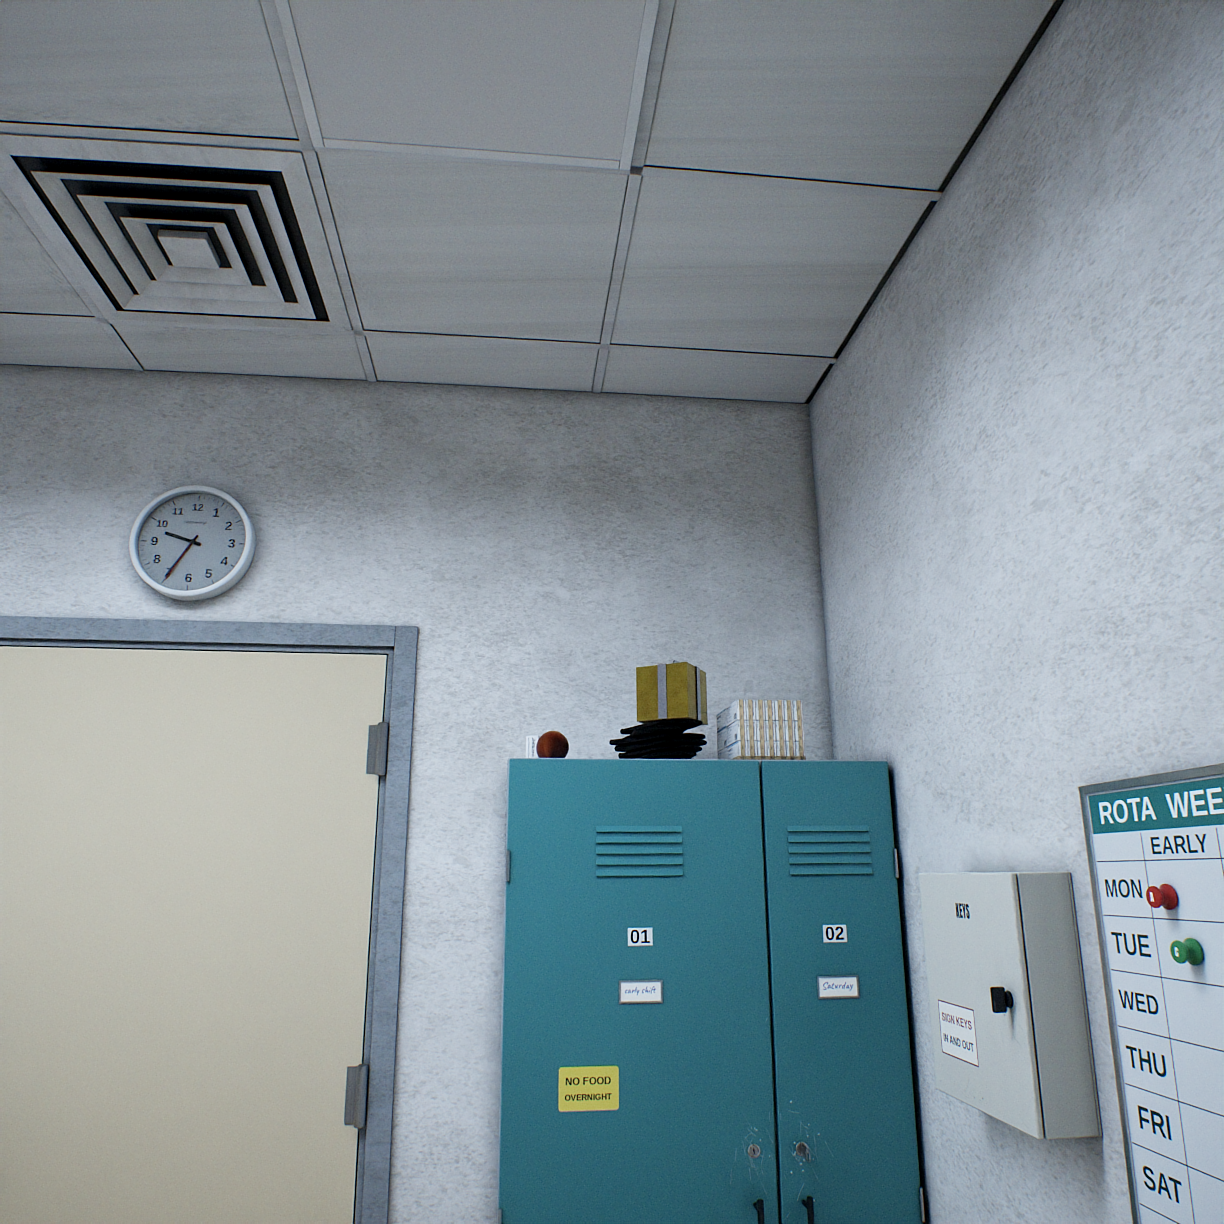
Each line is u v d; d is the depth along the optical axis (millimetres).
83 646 2227
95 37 1453
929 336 1865
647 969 1811
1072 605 1359
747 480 2557
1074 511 1360
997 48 1489
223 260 1999
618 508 2489
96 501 2330
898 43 1481
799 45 1486
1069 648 1364
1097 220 1315
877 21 1442
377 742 2226
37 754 2147
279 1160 1976
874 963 1863
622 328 2276
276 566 2337
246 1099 2001
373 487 2426
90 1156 1935
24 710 2170
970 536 1676
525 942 1798
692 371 2474
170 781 2165
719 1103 1758
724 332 2294
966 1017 1442
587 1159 1705
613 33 1448
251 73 1529
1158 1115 1120
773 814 1924
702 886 1867
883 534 2081
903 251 2036
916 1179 1759
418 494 2435
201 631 2259
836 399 2414
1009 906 1330
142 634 2240
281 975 2078
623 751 2147
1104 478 1290
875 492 2134
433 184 1789
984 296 1642
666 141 1687
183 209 1841
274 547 2350
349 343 2330
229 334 2285
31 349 2335
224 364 2420
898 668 1980
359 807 2199
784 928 1862
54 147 1667
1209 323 1092
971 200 1696
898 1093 1799
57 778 2137
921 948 1827
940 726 1776
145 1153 1949
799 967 1845
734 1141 1742
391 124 1625
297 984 2077
